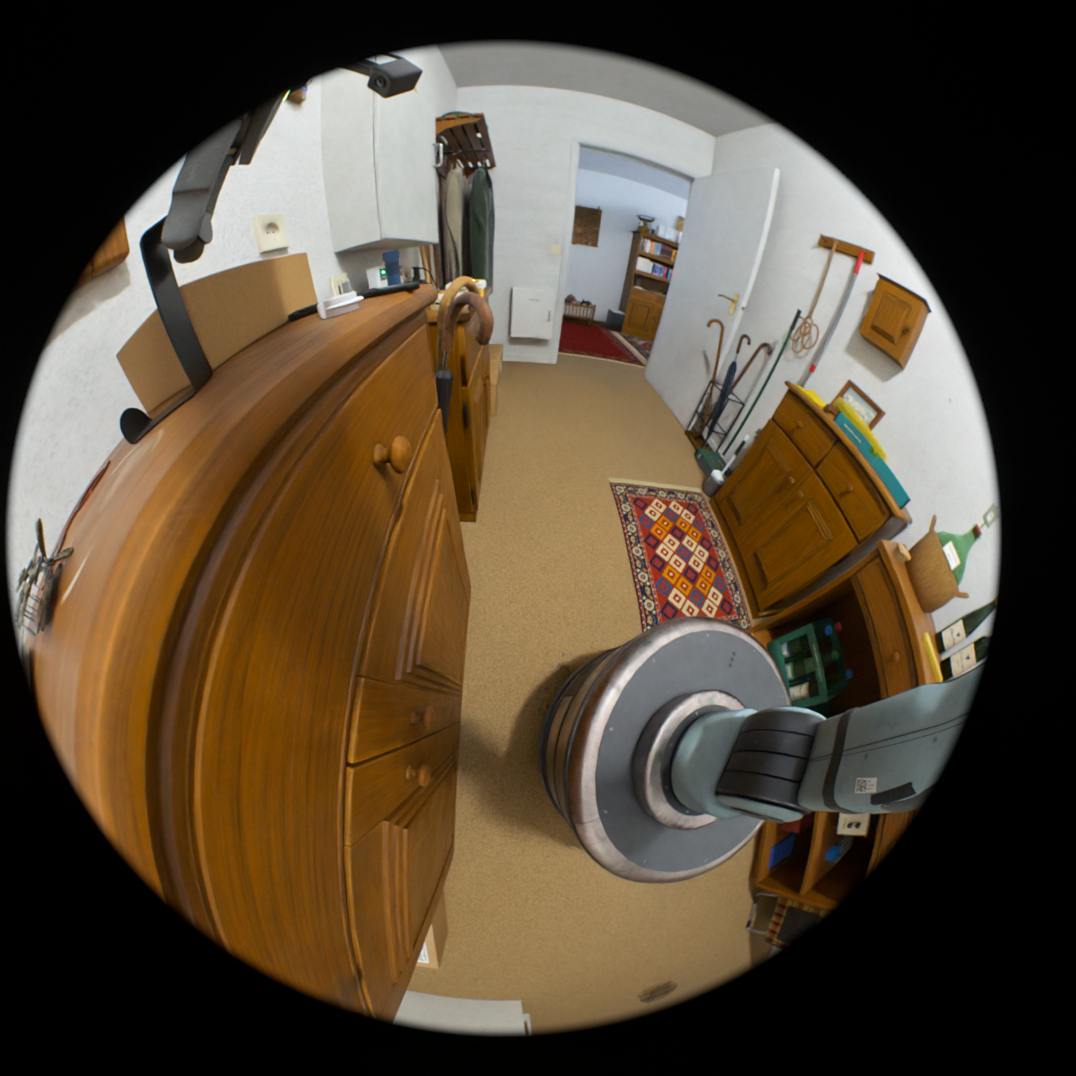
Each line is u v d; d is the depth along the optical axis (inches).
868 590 12.14
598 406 69.44
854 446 15.10
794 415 24.79
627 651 18.13
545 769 20.25
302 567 4.57
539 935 9.94
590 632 35.39
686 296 50.59
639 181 52.46
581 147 22.24
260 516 3.39
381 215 11.82
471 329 23.18
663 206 62.98
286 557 4.09
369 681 7.21
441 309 15.76
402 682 10.42
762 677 15.23
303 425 4.28
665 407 73.65
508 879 16.33
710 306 42.79
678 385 66.15
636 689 15.98
